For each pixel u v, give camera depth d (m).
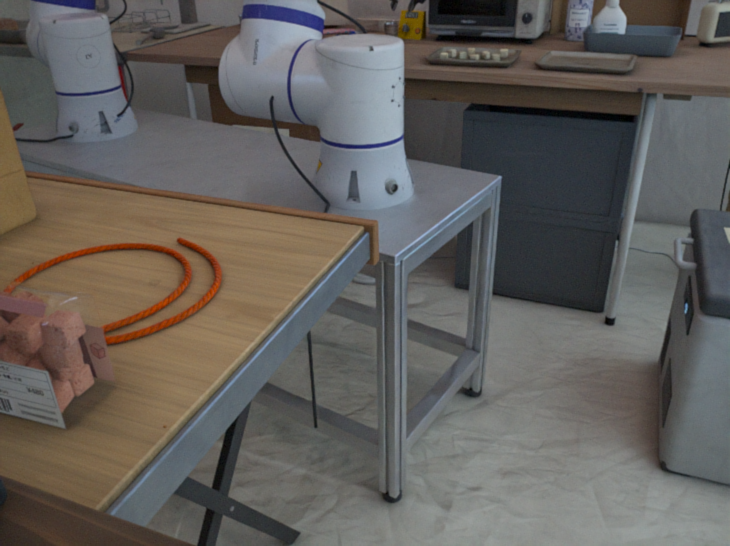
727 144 2.234
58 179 0.852
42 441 0.418
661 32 1.823
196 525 1.251
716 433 1.257
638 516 1.244
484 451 1.411
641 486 1.317
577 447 1.413
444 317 1.894
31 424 0.432
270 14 1.165
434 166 1.385
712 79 1.473
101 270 0.626
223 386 0.473
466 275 2.005
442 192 1.251
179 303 0.568
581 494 1.300
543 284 1.920
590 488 1.312
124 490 0.389
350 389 1.606
